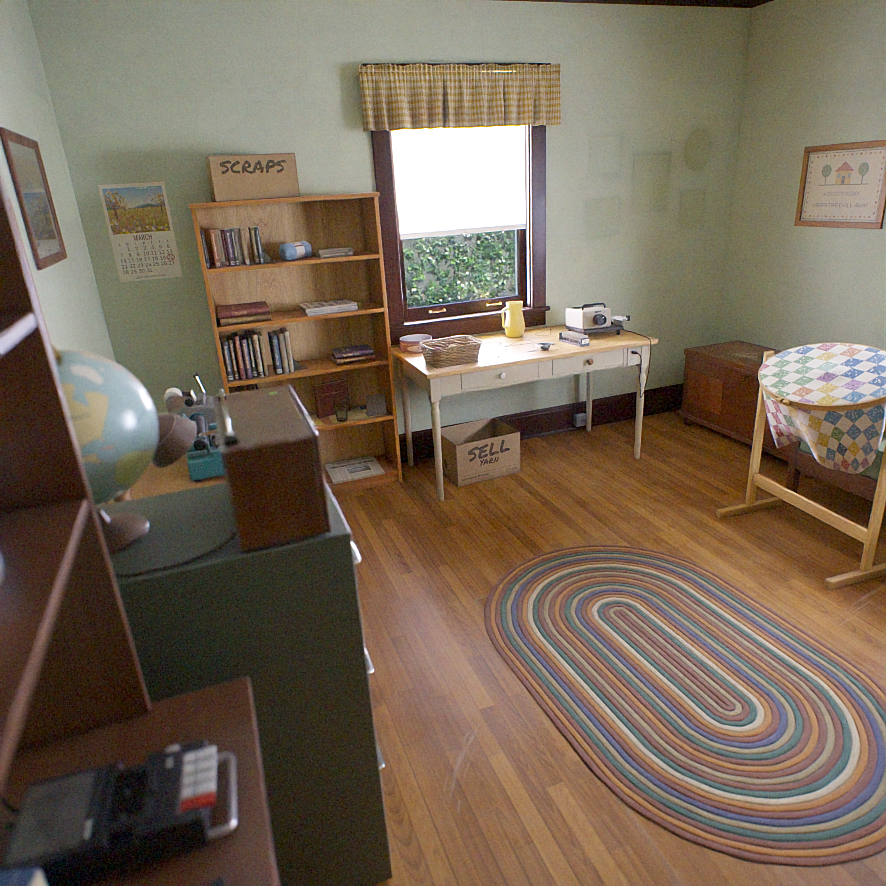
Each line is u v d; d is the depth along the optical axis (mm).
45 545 855
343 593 1338
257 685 1340
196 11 3068
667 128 4087
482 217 3878
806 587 2707
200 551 1261
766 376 2901
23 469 947
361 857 1602
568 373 3648
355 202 3562
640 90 3945
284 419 1298
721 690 2191
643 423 4600
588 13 3690
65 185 2937
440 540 3242
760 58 4021
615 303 4372
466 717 2153
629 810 1803
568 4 3637
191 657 1268
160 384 3552
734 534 3132
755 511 3330
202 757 973
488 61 3590
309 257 3459
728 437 4269
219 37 3132
